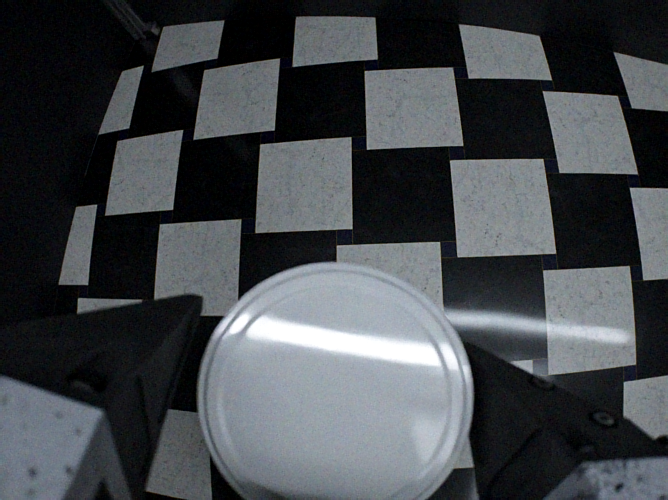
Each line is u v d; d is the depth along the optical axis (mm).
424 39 434
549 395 92
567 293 358
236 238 411
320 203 407
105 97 467
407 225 391
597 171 377
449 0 398
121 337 76
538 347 352
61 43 369
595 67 401
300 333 104
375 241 392
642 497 54
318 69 442
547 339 352
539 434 75
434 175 398
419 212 393
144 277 417
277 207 412
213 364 100
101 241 434
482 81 414
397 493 93
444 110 412
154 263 418
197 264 411
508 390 92
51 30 351
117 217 437
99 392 57
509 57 416
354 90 430
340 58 441
